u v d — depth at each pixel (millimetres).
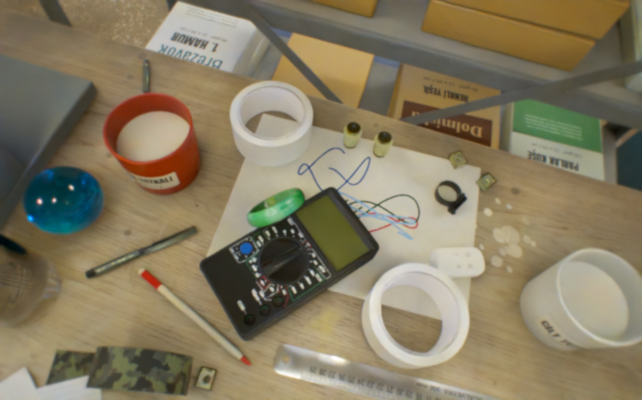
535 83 558
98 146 526
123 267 461
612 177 981
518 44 552
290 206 445
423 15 598
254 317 416
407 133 566
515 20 530
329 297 461
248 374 421
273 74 1052
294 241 452
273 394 414
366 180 528
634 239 517
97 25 1831
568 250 505
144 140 474
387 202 516
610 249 509
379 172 535
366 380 425
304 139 511
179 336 433
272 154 502
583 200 537
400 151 551
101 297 445
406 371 432
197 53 929
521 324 461
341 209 476
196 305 448
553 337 428
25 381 401
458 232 505
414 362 393
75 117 524
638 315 407
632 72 496
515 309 468
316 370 426
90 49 596
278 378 421
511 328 458
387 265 481
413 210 514
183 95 570
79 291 446
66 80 532
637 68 490
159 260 467
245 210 499
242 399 411
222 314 445
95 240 472
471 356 443
